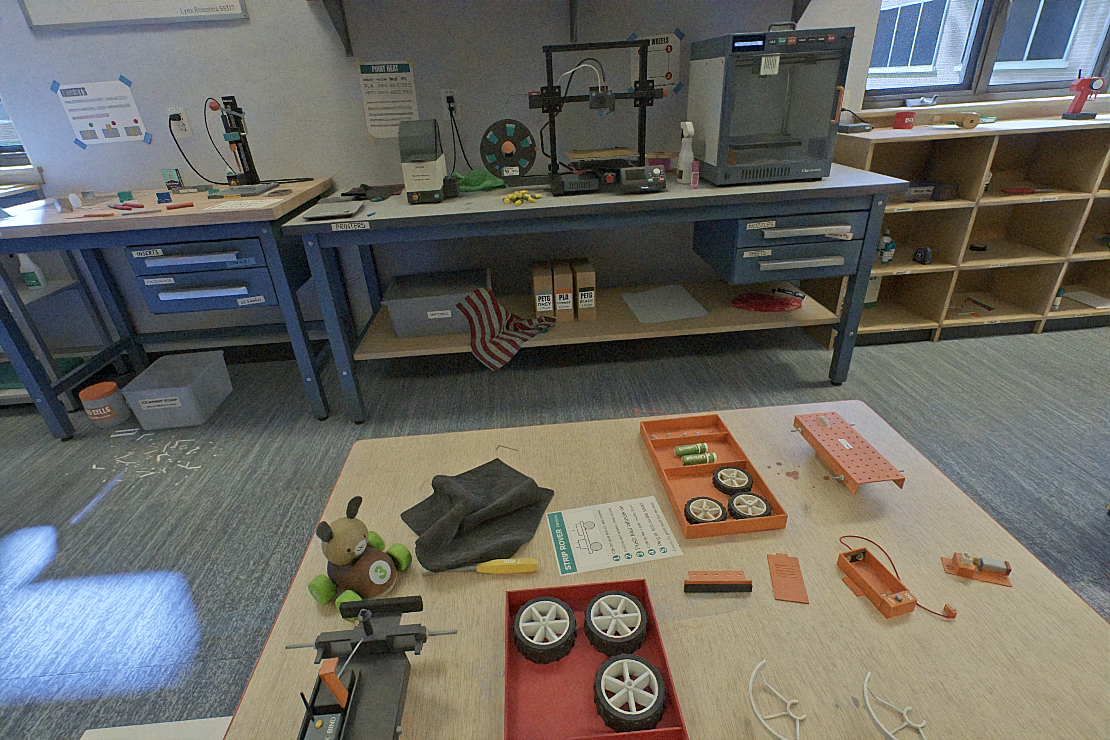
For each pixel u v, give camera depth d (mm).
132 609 1425
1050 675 494
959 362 2325
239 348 2677
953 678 496
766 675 508
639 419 899
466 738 474
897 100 2436
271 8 2055
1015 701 476
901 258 2470
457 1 2080
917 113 2339
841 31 1693
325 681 418
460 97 2231
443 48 2148
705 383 2289
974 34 2366
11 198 2304
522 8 2103
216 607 1416
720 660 524
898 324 2484
